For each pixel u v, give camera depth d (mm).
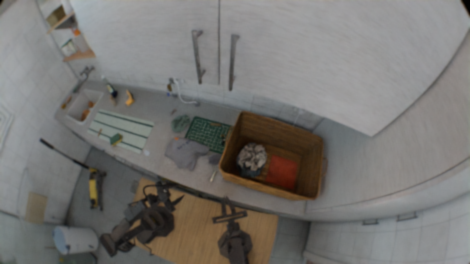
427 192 155
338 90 337
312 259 1140
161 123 1024
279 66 346
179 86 1047
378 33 161
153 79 1037
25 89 467
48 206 899
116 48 390
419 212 315
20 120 477
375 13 131
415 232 284
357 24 174
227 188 853
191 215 858
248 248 774
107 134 956
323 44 251
